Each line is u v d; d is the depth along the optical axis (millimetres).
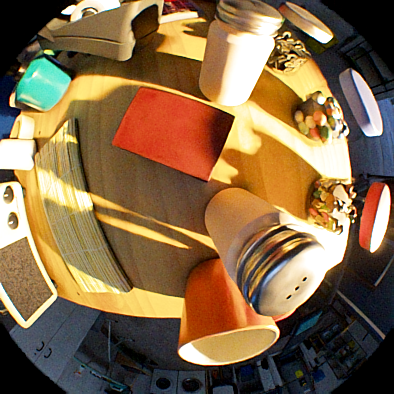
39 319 282
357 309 212
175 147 85
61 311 557
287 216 60
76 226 137
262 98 127
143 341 1322
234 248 61
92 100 121
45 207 131
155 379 1244
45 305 103
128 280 154
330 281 492
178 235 149
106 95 122
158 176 139
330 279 505
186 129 83
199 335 61
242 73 73
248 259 50
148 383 1092
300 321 760
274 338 65
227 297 88
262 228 58
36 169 121
